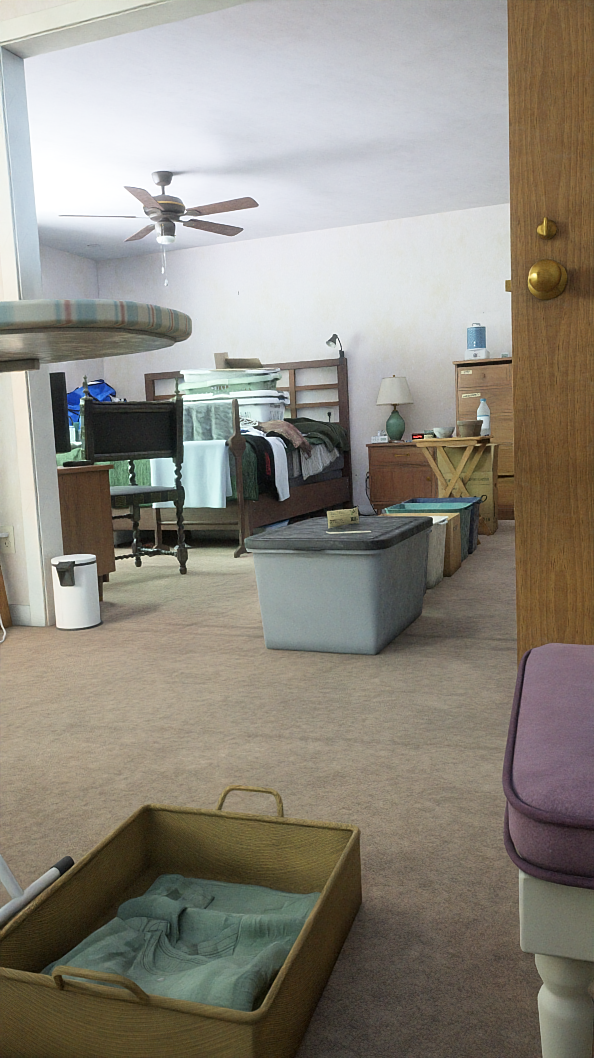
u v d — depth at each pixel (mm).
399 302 6872
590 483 1453
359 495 7192
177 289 7585
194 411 5036
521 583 1516
